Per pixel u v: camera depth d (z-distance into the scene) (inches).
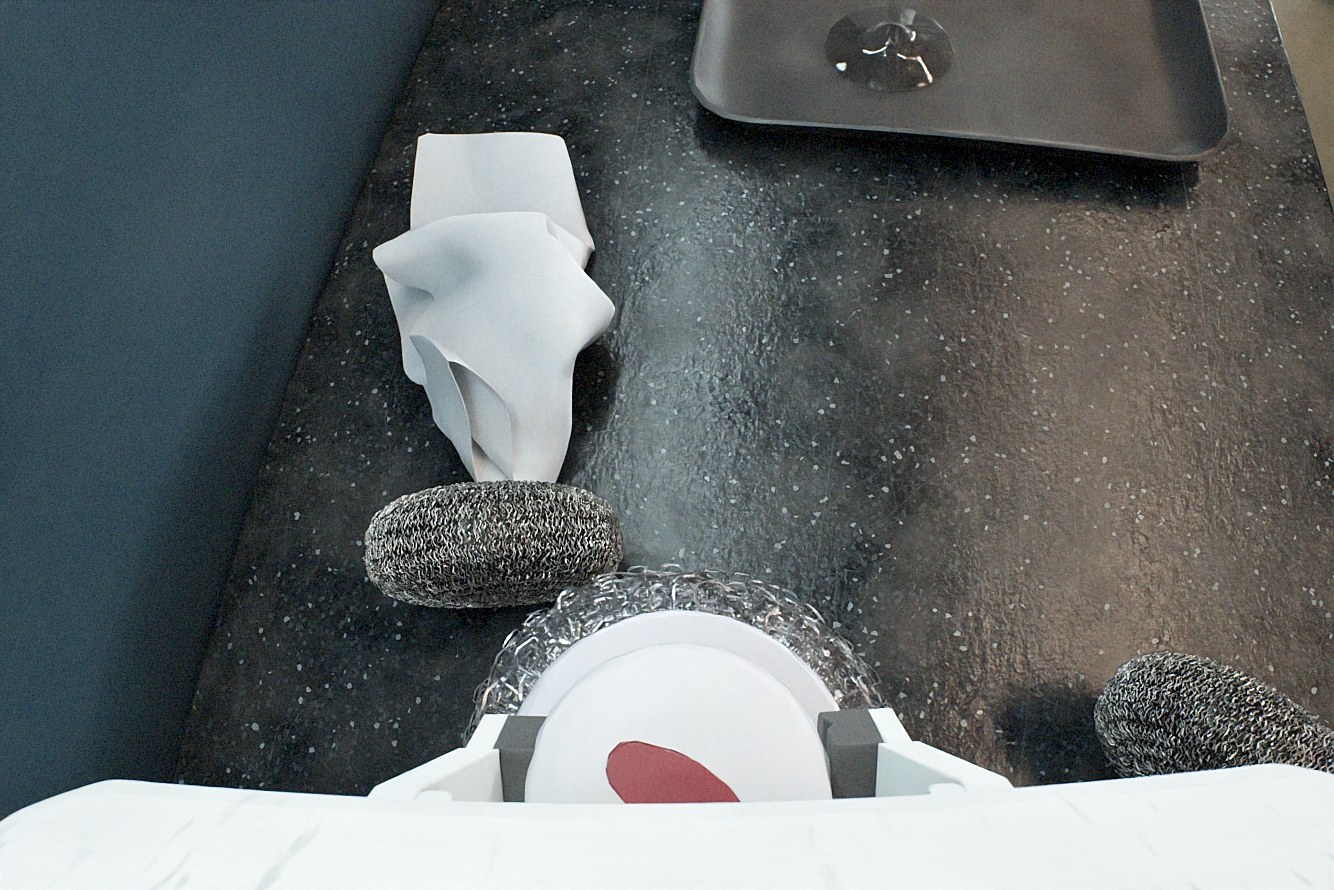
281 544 11.52
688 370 11.81
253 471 12.08
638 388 11.80
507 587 8.38
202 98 9.83
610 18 14.96
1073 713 9.43
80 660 8.84
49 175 7.71
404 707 10.42
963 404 11.13
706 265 12.47
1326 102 54.52
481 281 10.72
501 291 10.45
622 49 14.57
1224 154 12.27
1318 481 10.07
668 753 5.24
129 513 9.52
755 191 12.92
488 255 10.48
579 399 11.84
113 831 3.64
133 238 9.06
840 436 11.16
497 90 14.53
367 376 12.44
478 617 10.78
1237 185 12.02
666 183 13.18
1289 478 10.14
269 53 11.01
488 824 3.87
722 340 11.94
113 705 9.41
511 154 12.17
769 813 3.95
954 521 10.53
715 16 13.90
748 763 5.21
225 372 11.16
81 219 8.23
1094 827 3.59
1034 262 11.86
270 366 12.23
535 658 7.14
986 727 9.51
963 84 13.17
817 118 13.18
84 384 8.60
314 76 12.22
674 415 11.57
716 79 13.57
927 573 10.31
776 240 12.51
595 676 5.55
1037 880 3.25
